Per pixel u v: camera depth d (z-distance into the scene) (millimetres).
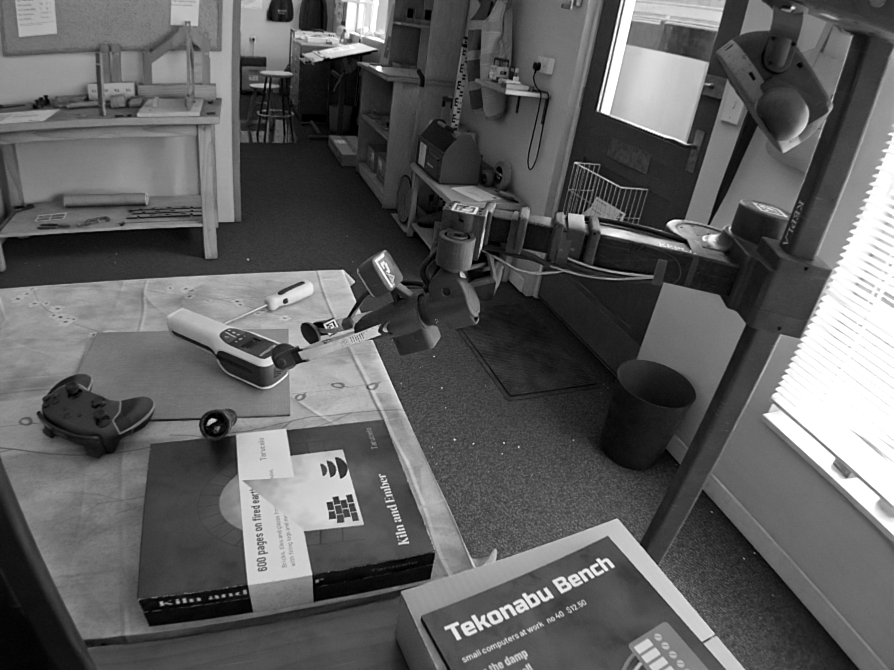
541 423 2041
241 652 469
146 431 705
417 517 594
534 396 2176
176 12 2560
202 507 558
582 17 2254
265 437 664
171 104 2527
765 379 1584
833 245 1337
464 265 651
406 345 718
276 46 7571
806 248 603
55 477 607
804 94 451
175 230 3096
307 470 629
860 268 1370
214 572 495
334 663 477
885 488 1181
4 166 2614
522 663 416
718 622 1379
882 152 1173
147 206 2845
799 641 1334
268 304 1010
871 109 513
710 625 1369
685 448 1907
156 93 2671
